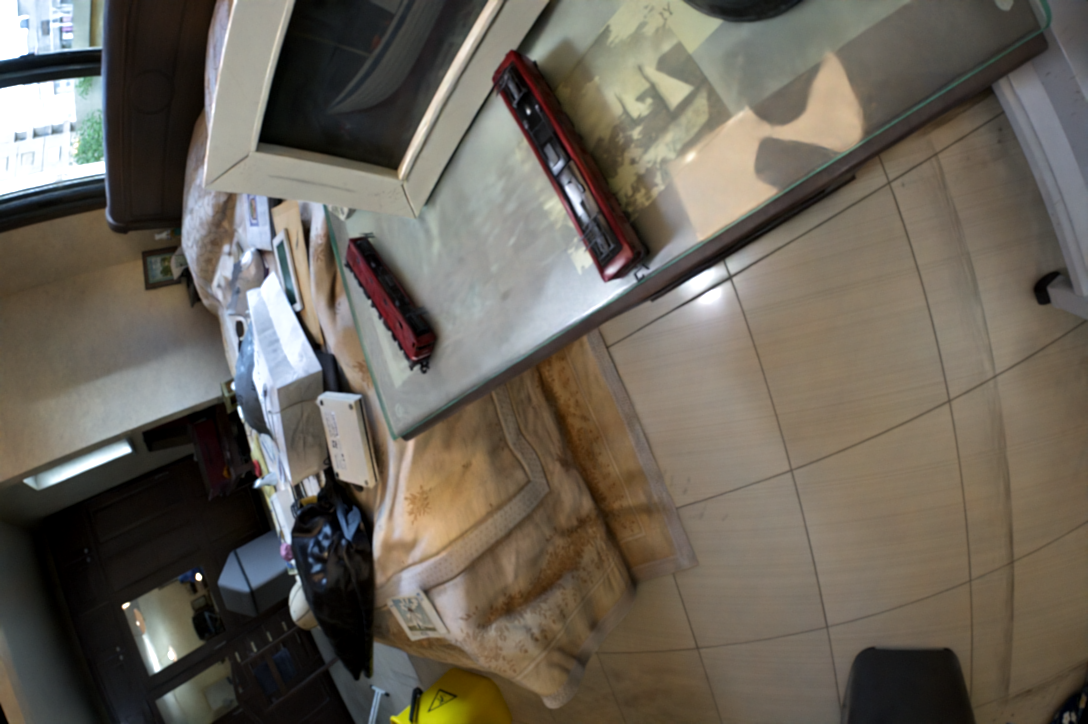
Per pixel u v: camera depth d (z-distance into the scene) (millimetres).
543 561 977
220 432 2461
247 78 147
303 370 907
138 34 914
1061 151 285
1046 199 334
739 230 178
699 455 997
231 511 3697
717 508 989
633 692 1267
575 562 1011
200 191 1350
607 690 1339
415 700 1713
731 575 992
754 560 947
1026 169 434
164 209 1685
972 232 539
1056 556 443
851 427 763
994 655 546
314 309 909
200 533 3355
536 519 988
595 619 988
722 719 1071
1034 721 436
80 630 1997
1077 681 353
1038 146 318
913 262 632
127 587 2562
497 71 195
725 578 1003
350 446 880
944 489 638
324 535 1016
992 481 561
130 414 1788
